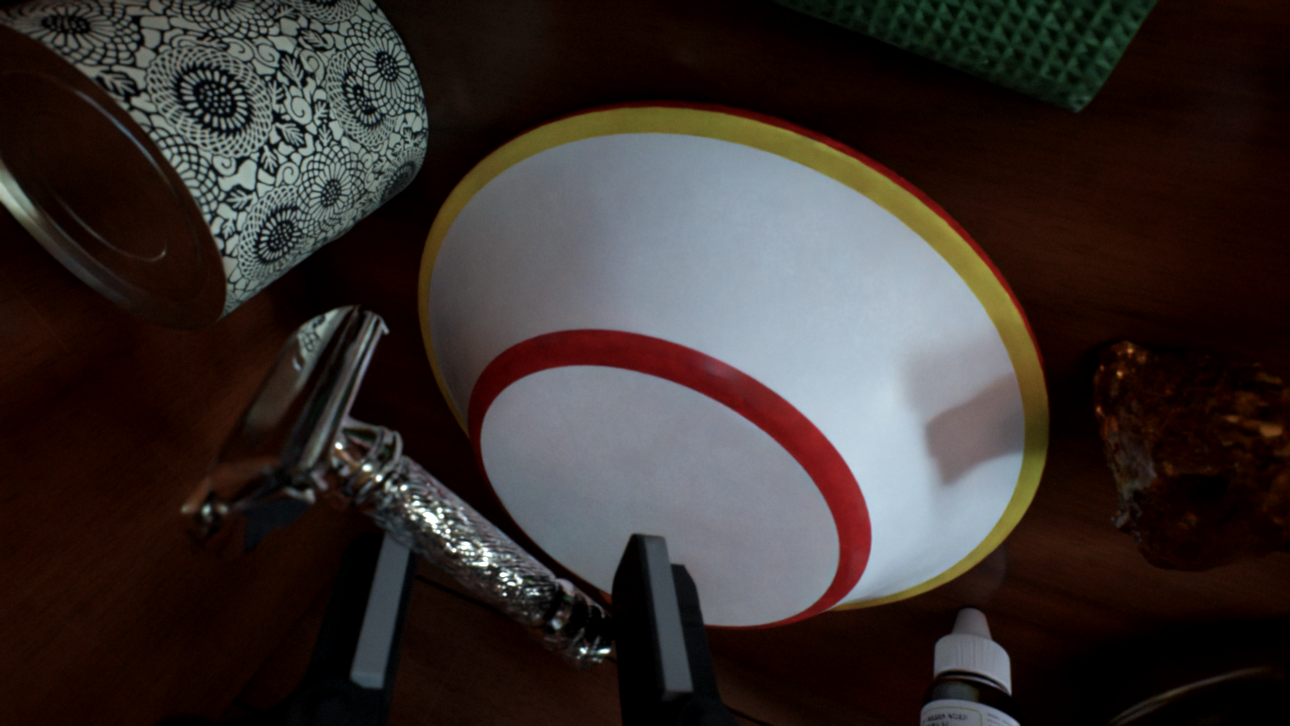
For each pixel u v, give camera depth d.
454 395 0.262
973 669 0.225
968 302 0.166
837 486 0.170
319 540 0.339
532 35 0.174
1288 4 0.119
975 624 0.242
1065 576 0.223
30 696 0.215
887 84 0.151
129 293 0.178
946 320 0.167
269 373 0.110
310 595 0.345
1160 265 0.153
